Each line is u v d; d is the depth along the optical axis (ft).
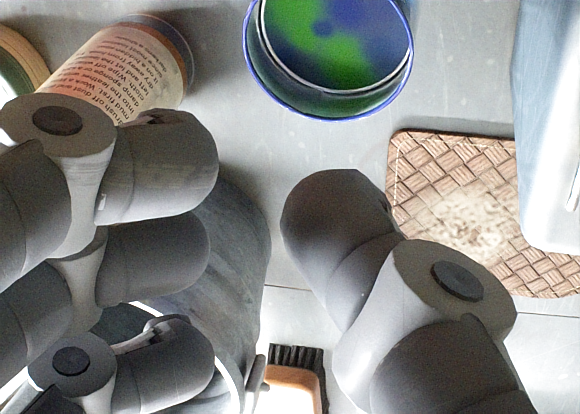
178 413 1.489
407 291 0.256
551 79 0.727
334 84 0.743
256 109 1.399
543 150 0.763
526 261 1.470
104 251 0.323
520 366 1.702
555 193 0.774
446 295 0.262
